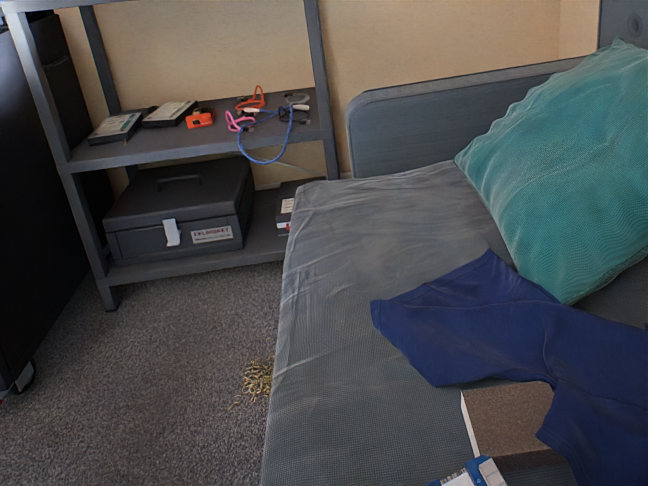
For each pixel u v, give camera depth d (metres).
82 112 1.381
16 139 1.089
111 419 1.001
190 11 1.436
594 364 0.558
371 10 1.498
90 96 1.480
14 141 1.081
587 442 0.472
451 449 0.488
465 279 0.720
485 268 0.733
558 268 0.625
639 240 0.598
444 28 1.543
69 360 1.155
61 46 1.315
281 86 1.541
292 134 1.196
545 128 0.794
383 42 1.534
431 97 1.076
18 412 1.036
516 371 0.542
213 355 1.129
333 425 0.523
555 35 1.595
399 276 0.744
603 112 0.726
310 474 0.473
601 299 0.654
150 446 0.940
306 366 0.612
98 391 1.067
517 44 1.590
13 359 0.997
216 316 1.244
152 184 1.403
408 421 0.520
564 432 0.468
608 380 0.539
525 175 0.740
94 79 1.465
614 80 0.755
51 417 1.018
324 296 0.726
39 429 0.995
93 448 0.946
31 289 1.076
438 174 1.054
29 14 1.191
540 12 1.564
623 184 0.628
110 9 1.407
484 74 1.138
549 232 0.648
